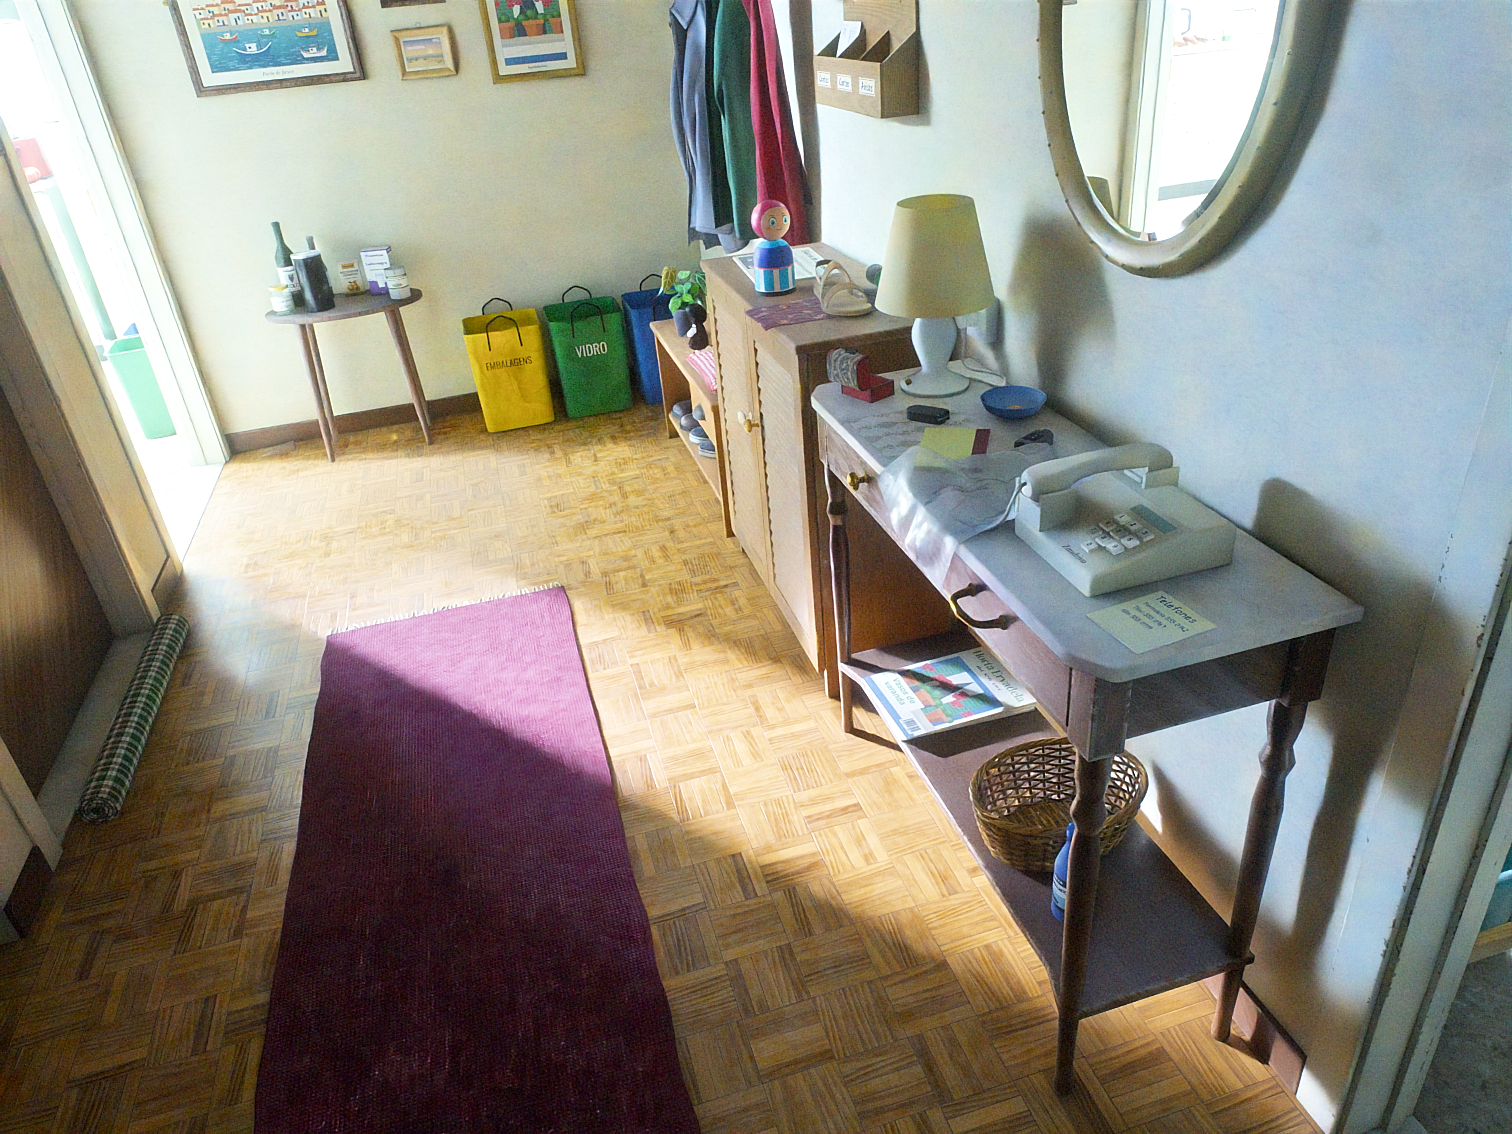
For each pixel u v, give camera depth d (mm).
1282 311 1238
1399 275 1070
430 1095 1621
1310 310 1195
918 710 2036
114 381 5145
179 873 2102
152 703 2558
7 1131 1633
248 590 3130
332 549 3325
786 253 2285
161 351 3819
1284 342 1245
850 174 2500
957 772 1896
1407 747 1173
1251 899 1443
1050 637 1194
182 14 3471
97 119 3461
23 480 2587
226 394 4052
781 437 2308
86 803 2229
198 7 3475
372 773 2319
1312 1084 1466
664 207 4193
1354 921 1315
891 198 2292
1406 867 1211
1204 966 1497
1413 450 1098
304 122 3715
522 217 4061
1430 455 1079
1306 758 1357
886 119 2231
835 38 2336
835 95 2263
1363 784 1268
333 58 3645
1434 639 1107
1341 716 1280
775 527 2540
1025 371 1869
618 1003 1740
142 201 3687
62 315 2797
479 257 4084
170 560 3191
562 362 4050
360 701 2565
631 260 4251
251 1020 1778
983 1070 1588
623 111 3990
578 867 2018
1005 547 1375
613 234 4185
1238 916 1469
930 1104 1548
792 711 2400
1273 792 1350
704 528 3240
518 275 4155
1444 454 1062
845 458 1865
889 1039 1647
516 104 3877
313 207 3845
